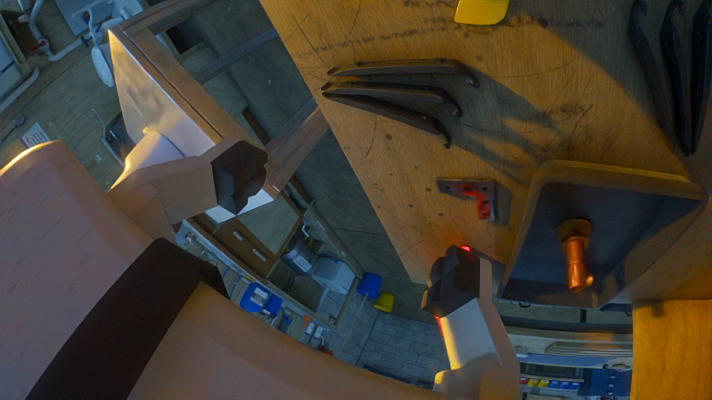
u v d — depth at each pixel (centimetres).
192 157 6.2
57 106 77.1
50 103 72.1
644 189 9.9
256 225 173.5
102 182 113.6
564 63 10.8
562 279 26.9
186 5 28.2
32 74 53.0
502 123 16.9
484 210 24.5
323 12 15.7
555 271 26.4
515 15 10.4
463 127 19.0
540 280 29.5
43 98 66.8
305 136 43.0
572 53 10.0
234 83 150.3
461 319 6.2
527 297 30.0
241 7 101.2
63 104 80.7
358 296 414.8
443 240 32.8
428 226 31.8
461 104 17.5
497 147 18.7
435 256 37.1
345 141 26.3
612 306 95.3
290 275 275.4
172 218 6.4
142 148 36.5
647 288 18.7
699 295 12.0
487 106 16.5
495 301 246.0
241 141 7.3
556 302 27.2
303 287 293.4
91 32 71.7
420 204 29.1
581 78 10.8
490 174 21.2
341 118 24.0
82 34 78.5
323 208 236.5
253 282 183.7
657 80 6.3
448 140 20.0
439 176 24.4
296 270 247.8
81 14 71.0
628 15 5.9
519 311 243.6
